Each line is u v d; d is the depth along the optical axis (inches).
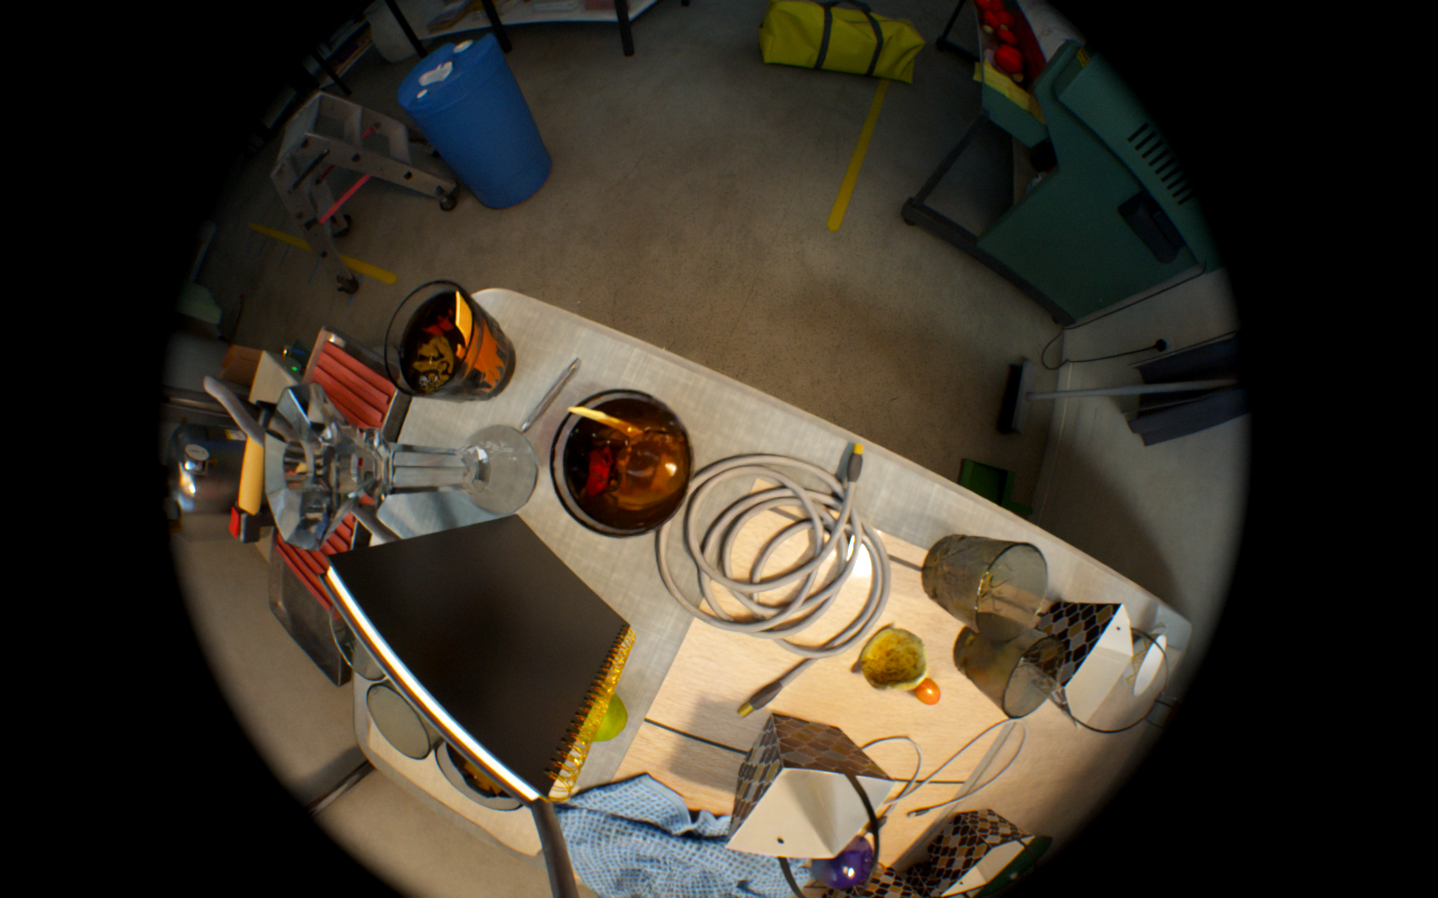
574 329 13.65
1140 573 23.68
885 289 50.39
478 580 8.31
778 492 12.81
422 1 42.60
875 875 10.60
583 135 52.97
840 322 49.98
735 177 51.93
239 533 8.85
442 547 8.10
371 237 52.16
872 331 49.88
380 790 11.55
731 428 13.33
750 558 12.93
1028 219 36.39
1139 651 10.56
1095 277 35.83
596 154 52.54
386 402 14.62
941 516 13.03
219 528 11.98
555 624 9.41
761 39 50.33
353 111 31.84
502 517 11.96
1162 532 22.26
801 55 51.24
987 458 48.39
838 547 12.93
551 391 13.21
